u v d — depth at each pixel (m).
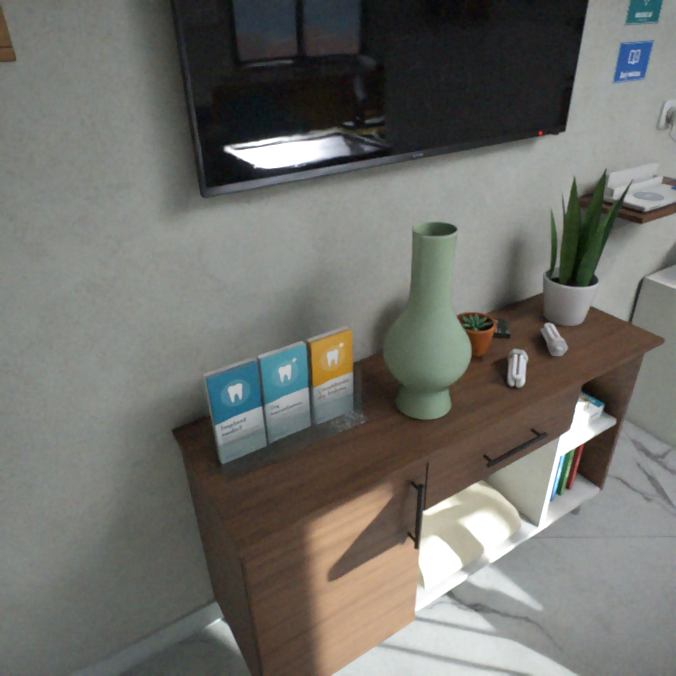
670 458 2.099
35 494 1.117
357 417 1.228
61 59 0.832
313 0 0.932
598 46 1.427
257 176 1.013
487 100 1.226
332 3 0.951
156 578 1.397
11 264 0.915
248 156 0.988
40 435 1.069
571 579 1.669
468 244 1.485
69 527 1.194
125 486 1.227
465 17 1.105
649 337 1.491
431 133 1.183
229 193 1.000
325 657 1.275
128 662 1.457
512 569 1.703
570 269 1.470
